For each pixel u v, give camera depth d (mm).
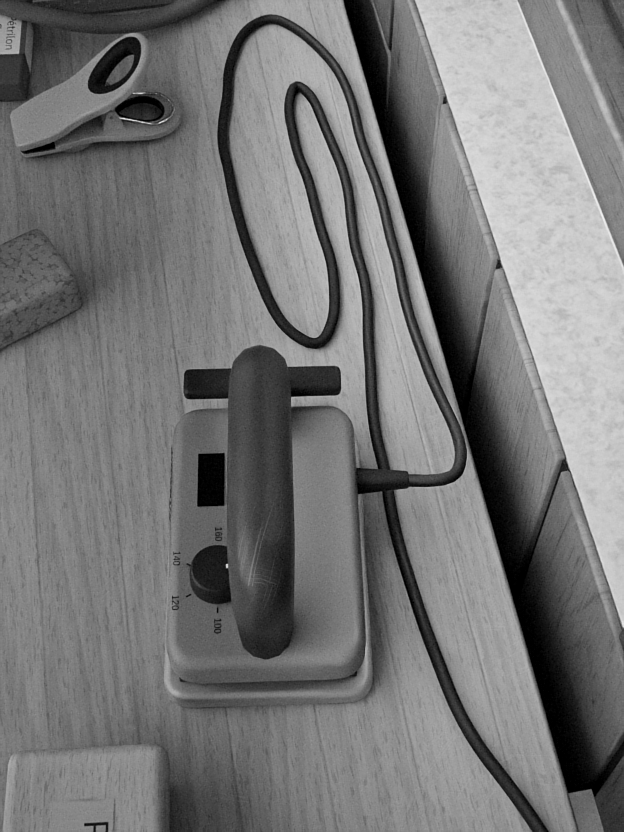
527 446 625
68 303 698
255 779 567
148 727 580
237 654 551
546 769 570
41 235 701
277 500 515
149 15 825
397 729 580
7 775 530
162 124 781
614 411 592
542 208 662
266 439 531
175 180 767
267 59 826
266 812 559
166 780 531
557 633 621
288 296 718
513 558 691
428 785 566
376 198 754
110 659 598
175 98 806
